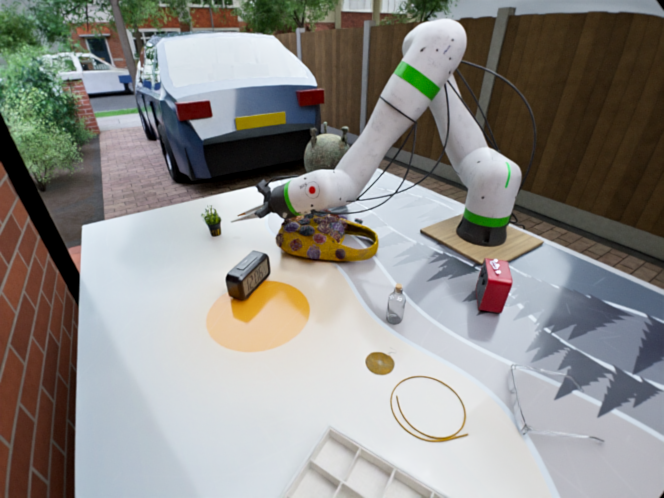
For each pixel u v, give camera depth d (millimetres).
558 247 1022
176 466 502
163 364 668
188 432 547
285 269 947
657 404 563
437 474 485
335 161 1283
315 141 1289
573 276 889
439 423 552
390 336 723
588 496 451
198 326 759
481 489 466
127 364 669
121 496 466
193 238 1111
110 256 1024
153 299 844
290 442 531
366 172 917
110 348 706
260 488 475
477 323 749
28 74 4177
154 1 9249
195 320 776
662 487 442
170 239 1108
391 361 663
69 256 1443
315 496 457
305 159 1339
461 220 1072
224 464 504
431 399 591
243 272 805
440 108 1000
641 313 760
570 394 590
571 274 897
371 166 911
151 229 1172
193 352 694
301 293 855
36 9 8165
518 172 903
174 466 502
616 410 559
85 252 1047
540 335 713
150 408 585
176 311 804
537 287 853
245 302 829
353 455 503
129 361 676
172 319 780
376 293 848
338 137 1313
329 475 464
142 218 1251
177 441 535
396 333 730
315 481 473
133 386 625
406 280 892
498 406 575
